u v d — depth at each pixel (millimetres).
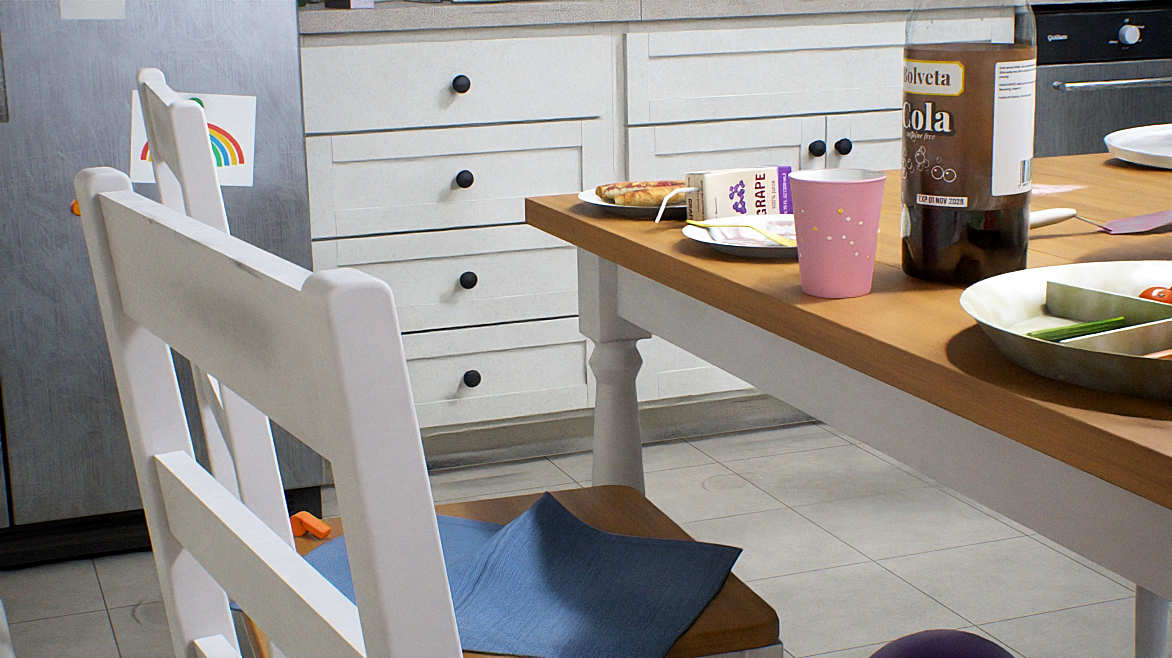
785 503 3192
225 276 703
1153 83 3668
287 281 633
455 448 3446
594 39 3265
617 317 1867
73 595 2814
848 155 3509
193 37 2810
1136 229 1603
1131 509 1068
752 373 1561
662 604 1511
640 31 3317
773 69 3421
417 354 3263
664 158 3374
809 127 3465
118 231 875
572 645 1428
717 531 3050
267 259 680
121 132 2799
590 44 3264
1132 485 962
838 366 1407
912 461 1311
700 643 1453
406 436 592
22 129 2744
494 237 3272
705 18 3360
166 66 2804
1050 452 1032
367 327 578
